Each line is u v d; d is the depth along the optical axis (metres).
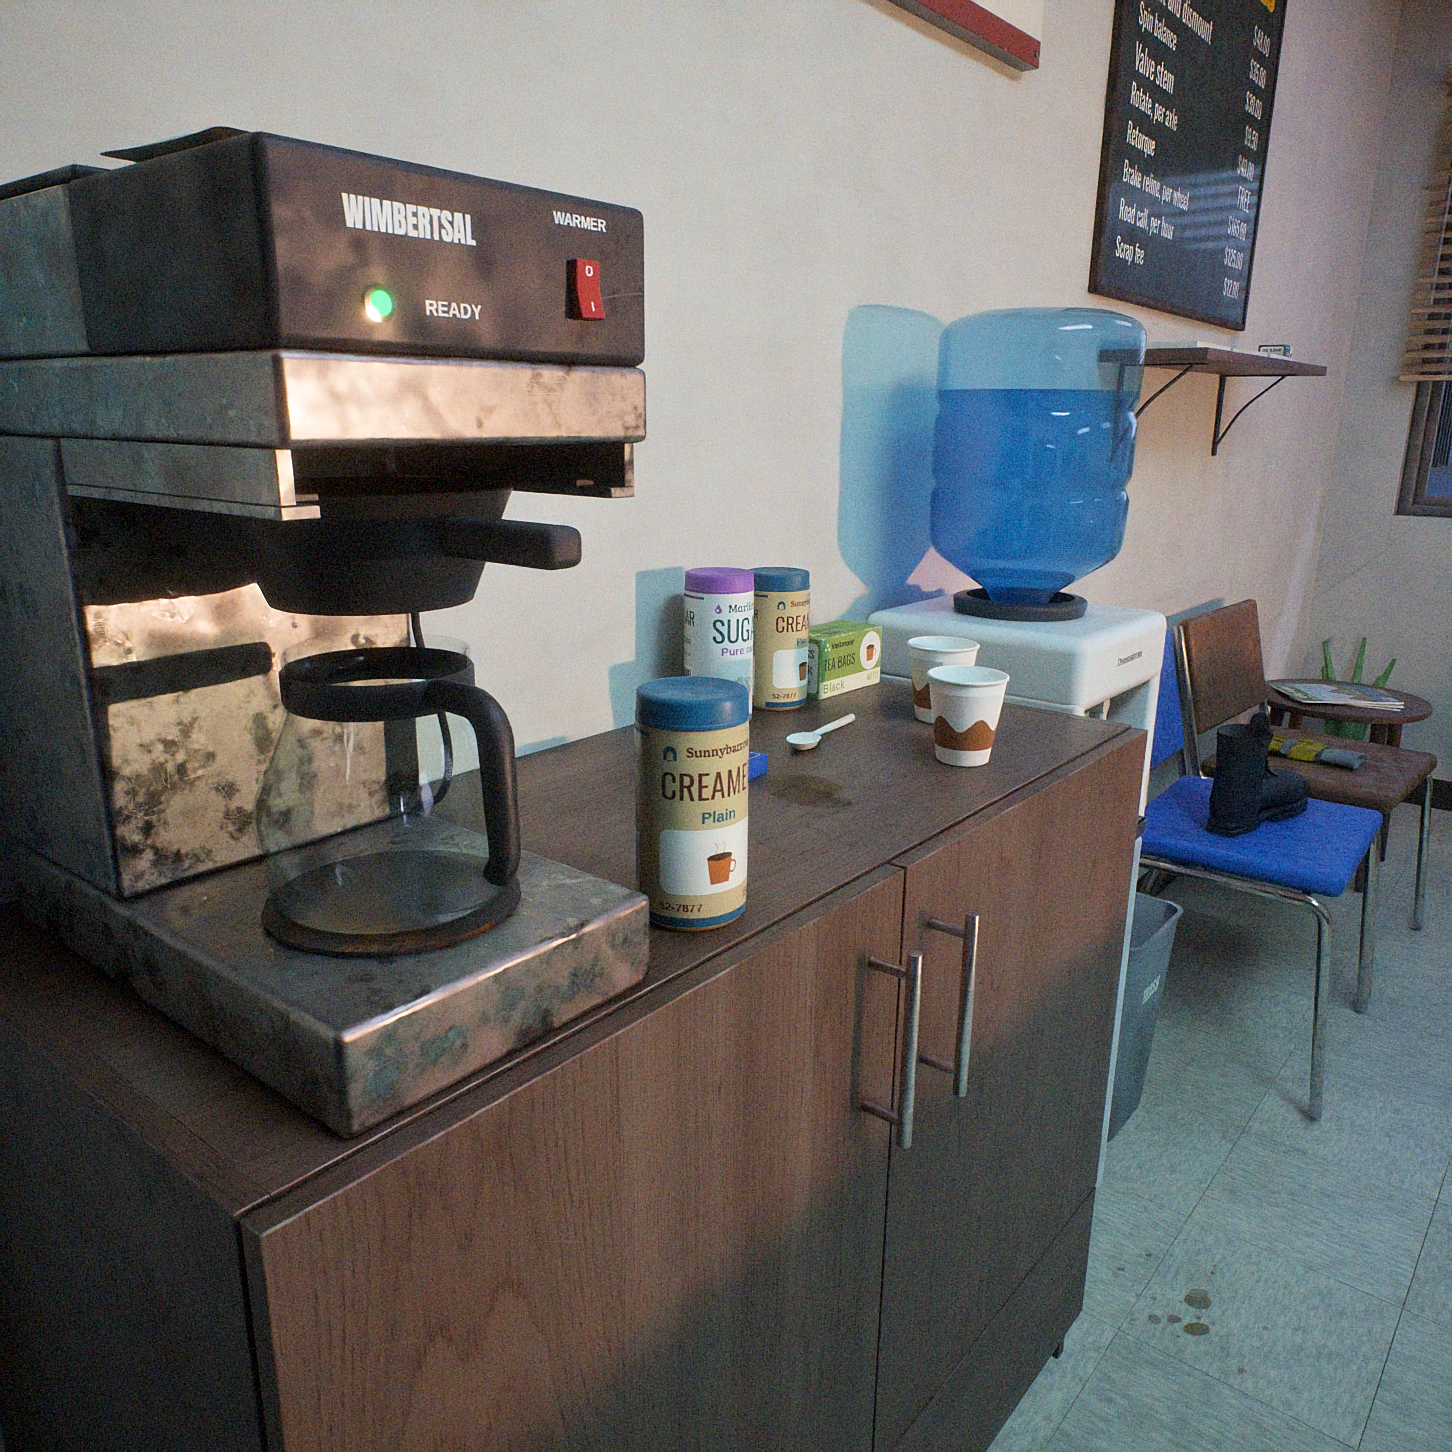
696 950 0.758
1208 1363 1.553
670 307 1.242
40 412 0.605
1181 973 2.645
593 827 0.981
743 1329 0.835
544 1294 0.651
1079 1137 1.388
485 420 0.540
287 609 0.591
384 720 0.605
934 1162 1.055
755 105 1.290
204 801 0.706
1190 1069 2.255
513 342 0.545
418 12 0.950
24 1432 0.837
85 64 0.768
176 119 0.819
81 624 0.633
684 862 0.768
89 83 0.772
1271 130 2.698
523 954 0.625
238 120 0.852
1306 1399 1.498
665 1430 0.777
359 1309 0.546
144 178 0.490
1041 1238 1.342
